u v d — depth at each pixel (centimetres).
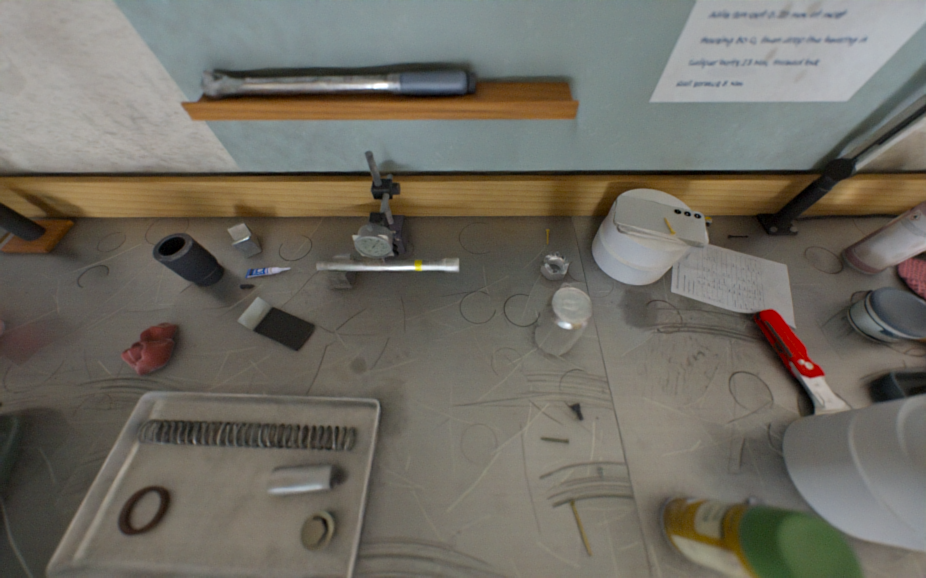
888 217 70.5
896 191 65.1
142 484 44.5
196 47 42.8
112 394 51.3
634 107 49.8
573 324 44.2
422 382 52.2
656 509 43.2
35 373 53.1
